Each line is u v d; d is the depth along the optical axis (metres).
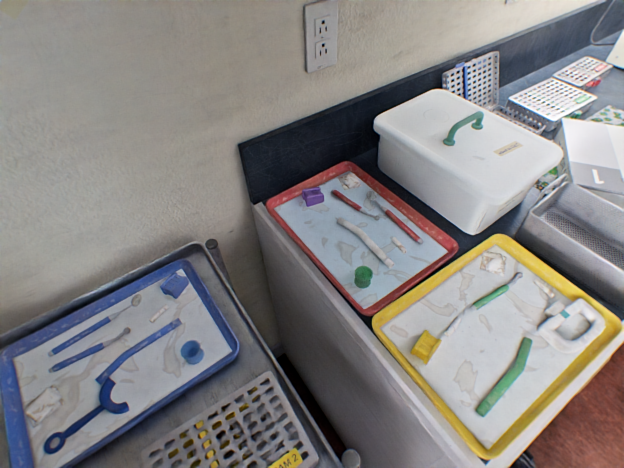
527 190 0.737
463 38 0.891
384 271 0.671
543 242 0.670
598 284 0.621
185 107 0.589
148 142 0.589
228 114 0.643
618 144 0.831
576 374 0.529
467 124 0.762
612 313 0.610
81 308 0.670
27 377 0.590
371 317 0.616
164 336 0.631
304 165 0.814
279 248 0.781
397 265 0.680
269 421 0.512
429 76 0.875
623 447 1.211
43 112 0.480
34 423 0.541
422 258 0.689
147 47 0.503
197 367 0.594
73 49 0.457
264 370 0.593
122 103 0.530
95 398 0.566
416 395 0.532
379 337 0.577
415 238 0.710
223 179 0.728
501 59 1.014
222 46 0.562
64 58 0.457
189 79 0.564
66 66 0.463
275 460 0.481
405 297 0.622
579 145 0.832
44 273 0.628
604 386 1.340
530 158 0.683
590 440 1.227
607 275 0.600
